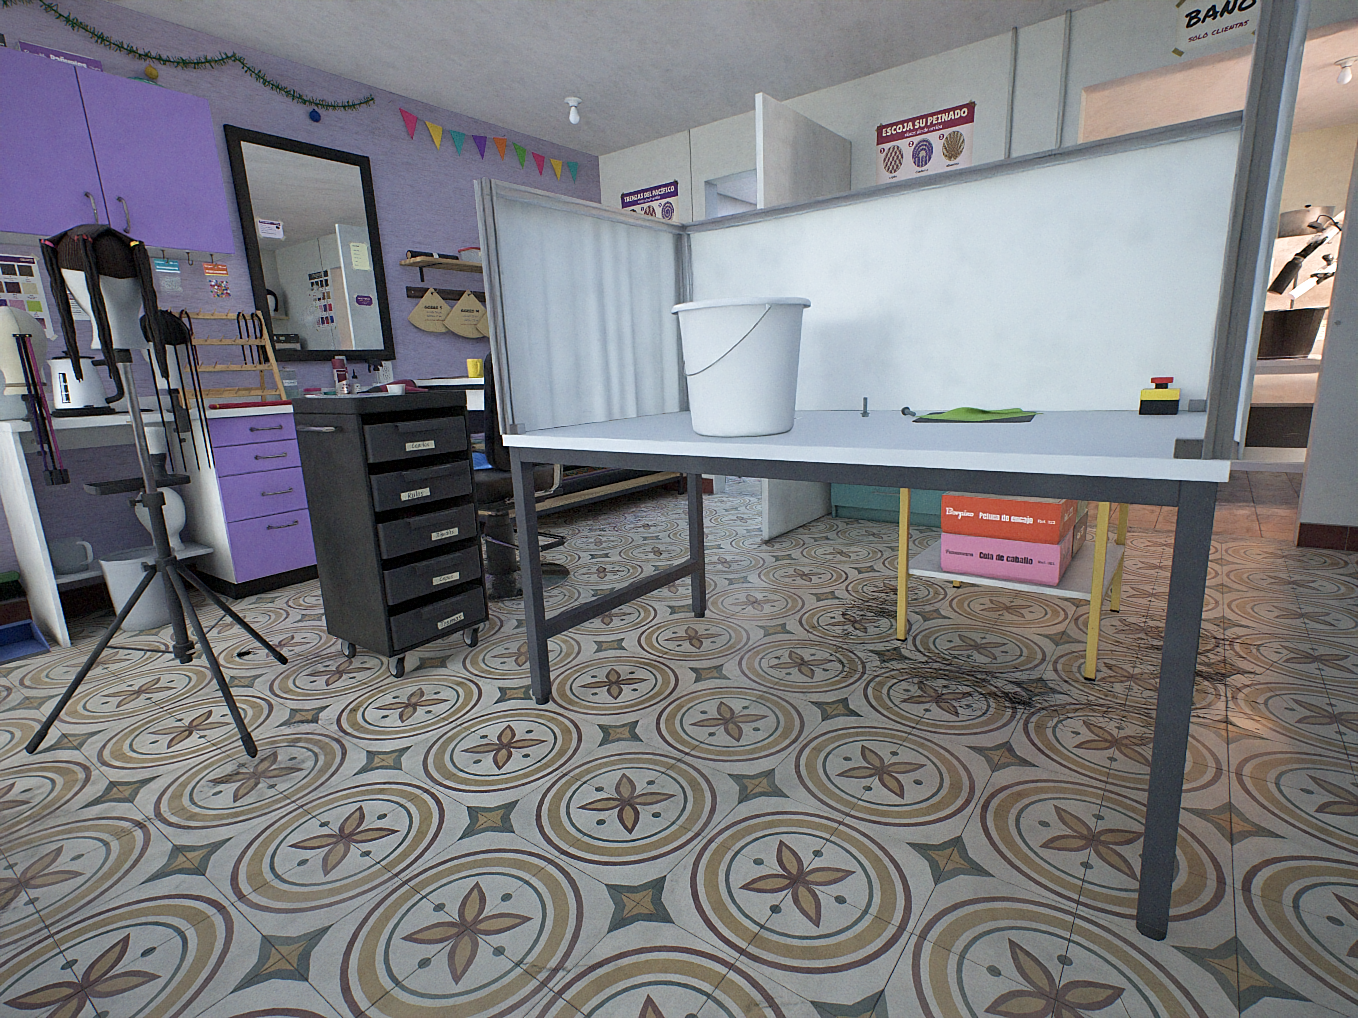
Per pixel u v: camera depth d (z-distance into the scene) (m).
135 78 2.697
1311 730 1.627
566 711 1.852
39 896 1.277
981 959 1.049
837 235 1.985
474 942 1.120
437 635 2.146
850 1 2.950
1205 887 1.173
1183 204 1.520
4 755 1.776
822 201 1.955
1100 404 1.681
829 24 3.140
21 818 1.511
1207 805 1.378
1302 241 4.863
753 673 2.029
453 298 4.053
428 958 1.093
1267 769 1.486
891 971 1.034
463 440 2.146
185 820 1.471
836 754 1.597
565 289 1.889
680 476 4.858
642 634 2.362
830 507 4.059
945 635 2.245
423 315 3.891
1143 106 4.447
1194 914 1.119
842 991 1.005
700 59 3.430
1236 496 4.069
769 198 3.200
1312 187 5.248
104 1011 1.037
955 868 1.232
